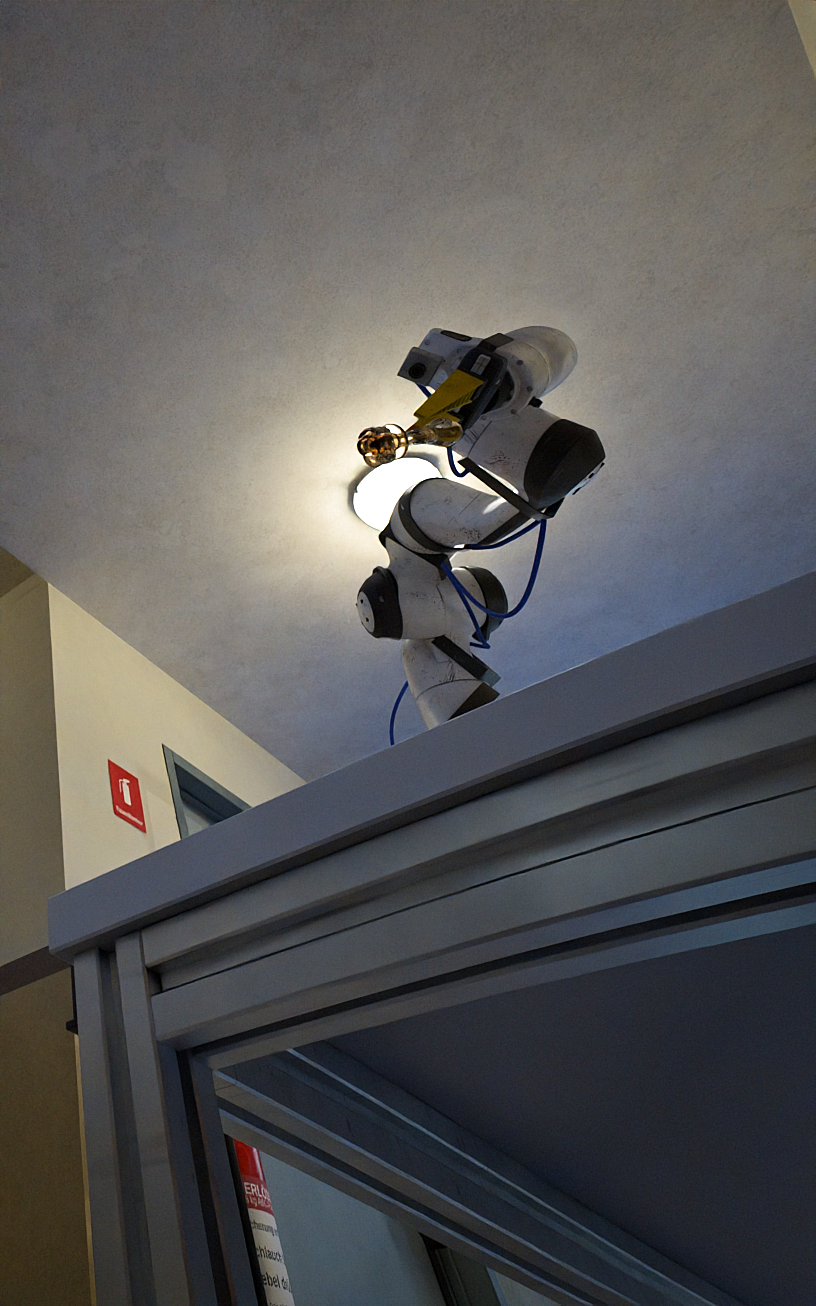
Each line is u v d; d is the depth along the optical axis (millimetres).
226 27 1657
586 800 288
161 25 1656
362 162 1811
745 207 1864
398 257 1942
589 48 1674
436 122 1759
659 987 406
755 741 267
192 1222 302
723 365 2103
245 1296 302
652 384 2139
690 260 1938
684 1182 573
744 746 268
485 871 305
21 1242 1304
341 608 2663
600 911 268
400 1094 493
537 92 1722
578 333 2054
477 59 1686
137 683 2637
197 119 1764
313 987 314
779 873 249
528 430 842
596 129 1765
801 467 2290
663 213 1872
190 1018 341
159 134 1784
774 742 264
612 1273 575
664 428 2220
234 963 353
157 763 2381
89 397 2195
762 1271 697
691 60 1688
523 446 842
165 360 2122
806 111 1747
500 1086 492
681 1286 665
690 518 2407
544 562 2524
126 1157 333
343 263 1953
